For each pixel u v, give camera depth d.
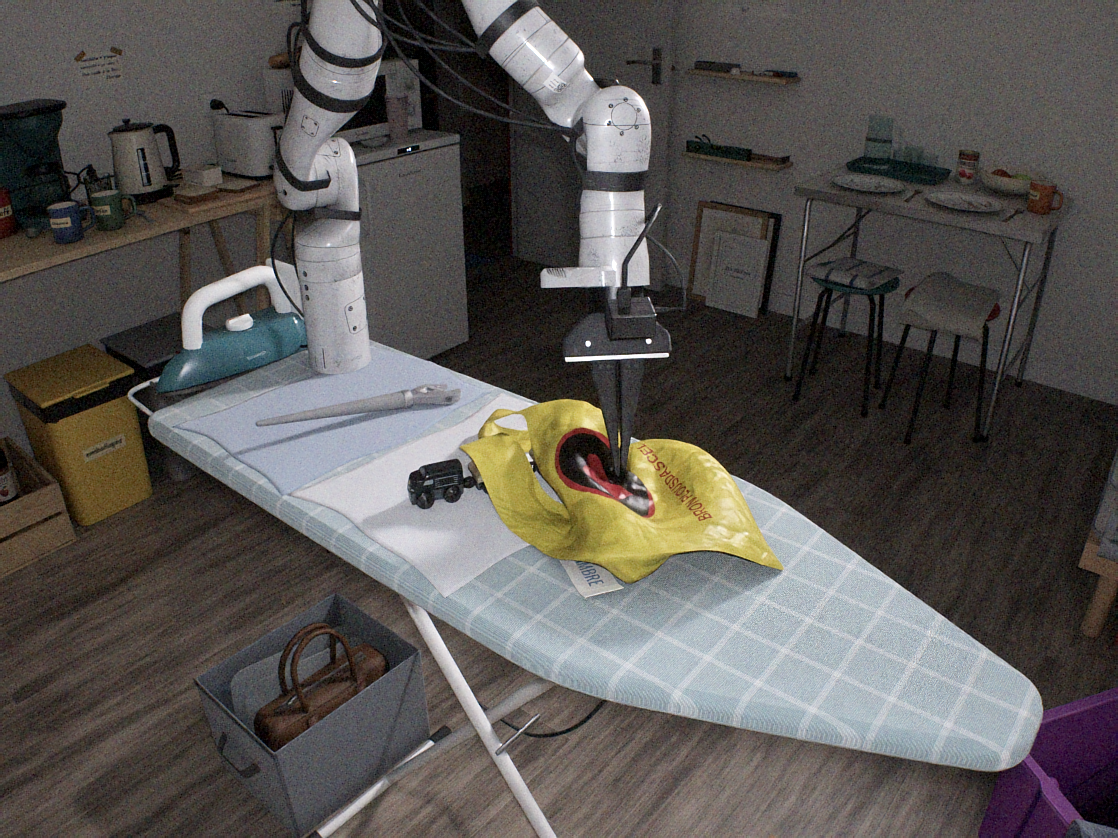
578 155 3.937
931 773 1.595
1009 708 0.673
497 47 0.845
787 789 1.582
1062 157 2.779
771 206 3.582
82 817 1.506
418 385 1.221
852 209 3.358
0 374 2.553
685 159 3.761
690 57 3.557
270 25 2.933
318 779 1.483
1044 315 3.017
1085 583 2.081
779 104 3.387
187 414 1.152
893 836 1.474
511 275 4.196
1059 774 1.455
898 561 2.194
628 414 0.938
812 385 3.109
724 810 1.546
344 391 1.207
